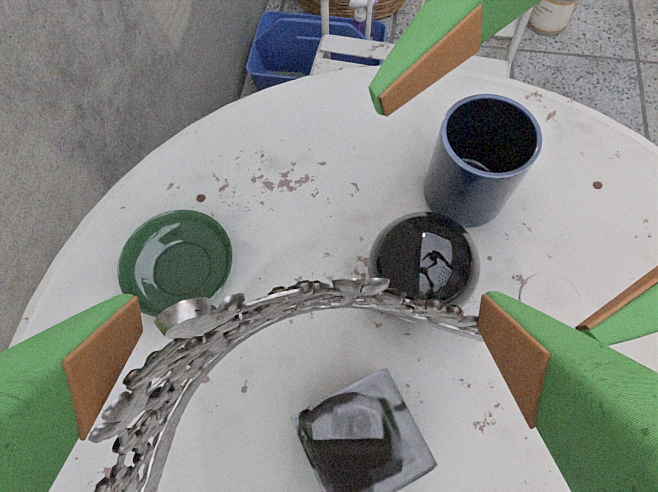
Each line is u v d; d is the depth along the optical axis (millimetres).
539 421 92
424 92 529
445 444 387
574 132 503
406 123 513
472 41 125
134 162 889
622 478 67
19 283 638
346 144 505
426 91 530
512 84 527
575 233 457
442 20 117
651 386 74
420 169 490
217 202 481
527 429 389
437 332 423
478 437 388
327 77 538
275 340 424
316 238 462
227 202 481
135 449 119
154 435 125
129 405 98
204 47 1136
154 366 90
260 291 442
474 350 416
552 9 1412
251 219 472
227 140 511
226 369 415
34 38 608
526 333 96
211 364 133
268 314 113
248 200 481
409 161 494
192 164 500
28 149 623
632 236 454
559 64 1455
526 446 384
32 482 74
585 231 458
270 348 421
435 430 391
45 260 683
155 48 910
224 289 444
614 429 69
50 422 79
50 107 652
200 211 478
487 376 407
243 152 504
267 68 1466
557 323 100
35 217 651
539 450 383
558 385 85
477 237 458
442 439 388
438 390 403
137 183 492
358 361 415
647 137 1345
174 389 121
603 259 446
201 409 403
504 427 390
